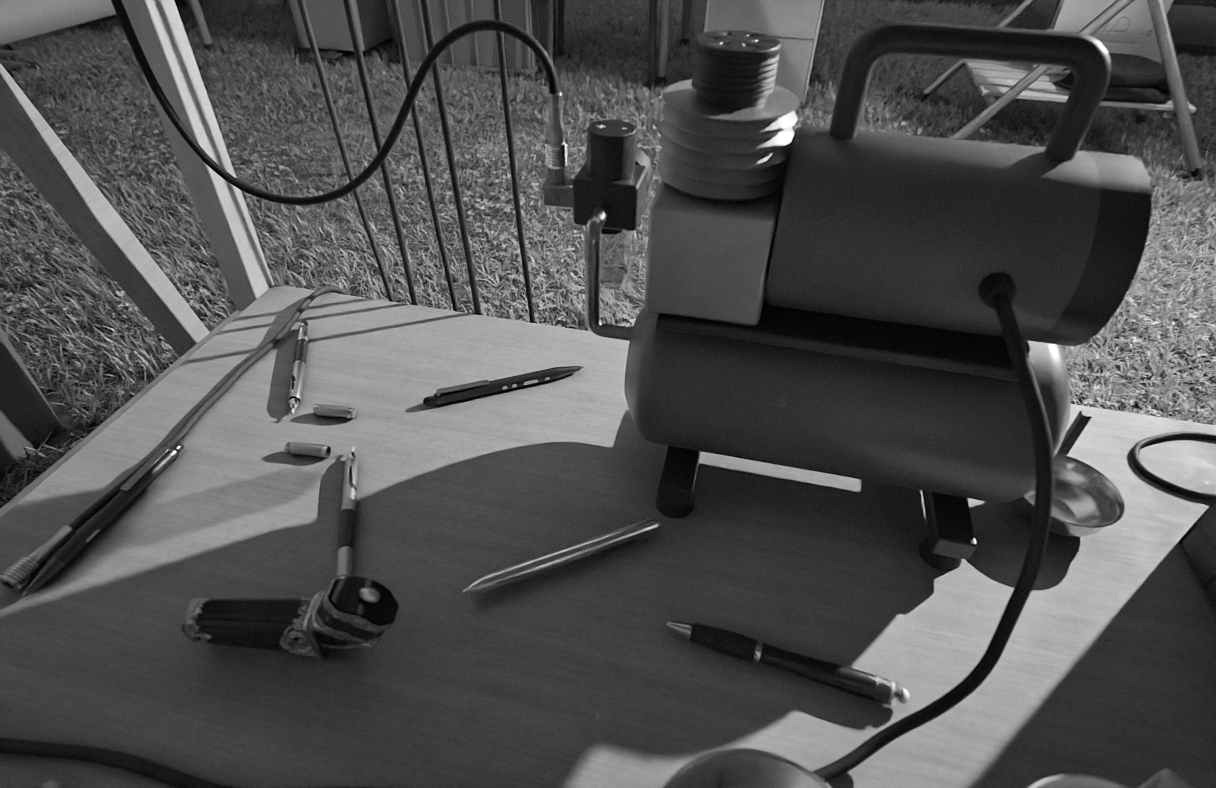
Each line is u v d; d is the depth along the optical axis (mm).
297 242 1191
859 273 353
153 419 548
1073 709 380
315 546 457
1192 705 383
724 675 392
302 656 397
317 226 1210
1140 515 487
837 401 406
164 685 383
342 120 1645
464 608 423
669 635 411
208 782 340
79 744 359
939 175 337
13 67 1885
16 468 761
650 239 378
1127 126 1704
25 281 1063
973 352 384
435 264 1141
